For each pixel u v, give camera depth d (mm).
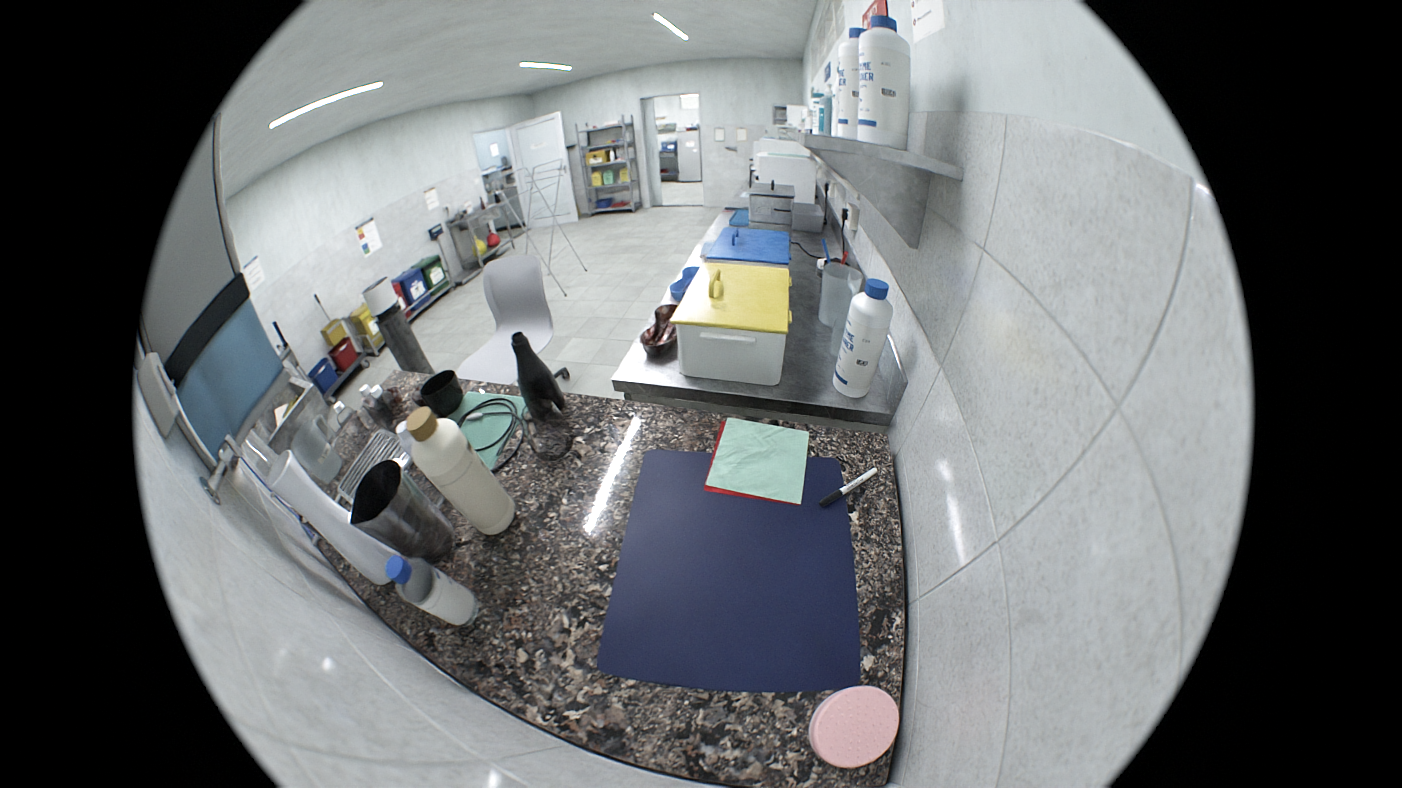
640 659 382
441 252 3786
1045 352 218
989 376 325
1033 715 99
